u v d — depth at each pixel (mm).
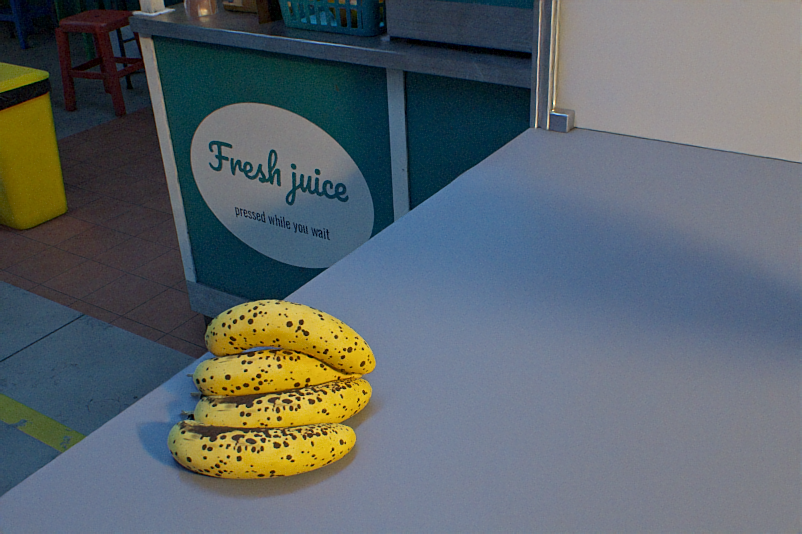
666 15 1125
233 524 594
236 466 608
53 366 2390
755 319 795
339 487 622
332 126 1848
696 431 660
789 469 620
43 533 594
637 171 1112
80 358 2420
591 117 1246
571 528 579
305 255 2076
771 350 750
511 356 758
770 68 1084
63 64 4315
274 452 610
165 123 2139
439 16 1609
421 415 691
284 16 1839
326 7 1762
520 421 679
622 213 1004
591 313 815
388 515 596
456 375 737
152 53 2053
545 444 654
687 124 1173
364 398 686
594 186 1075
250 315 669
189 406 714
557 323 802
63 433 2129
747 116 1125
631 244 935
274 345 675
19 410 2218
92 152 3880
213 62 1964
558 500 602
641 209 1011
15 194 3099
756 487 605
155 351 2436
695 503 594
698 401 692
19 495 628
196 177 2175
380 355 768
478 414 689
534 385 720
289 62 1837
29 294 2754
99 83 4861
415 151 1754
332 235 1994
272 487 625
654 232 958
